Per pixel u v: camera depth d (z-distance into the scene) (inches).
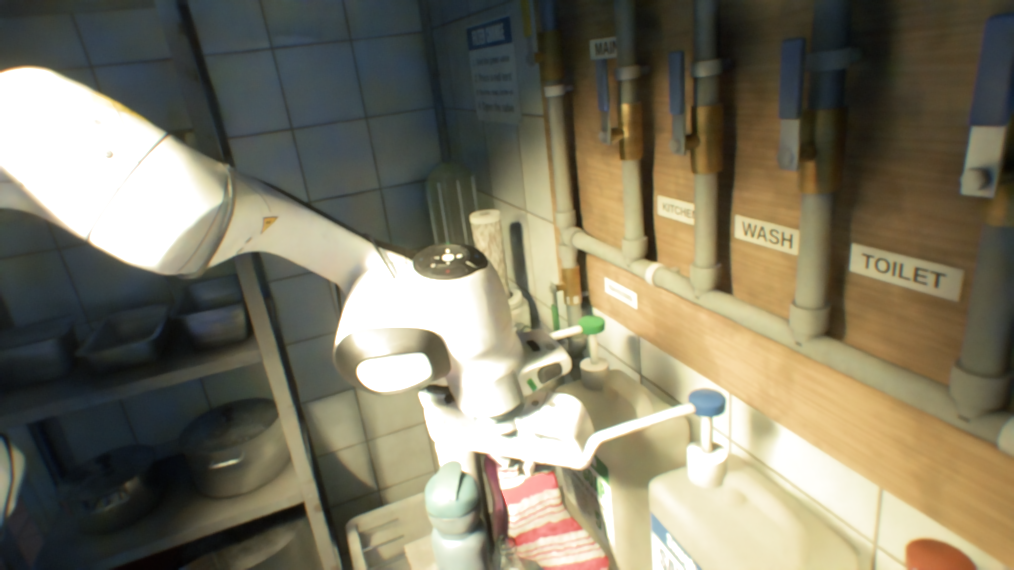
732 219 26.08
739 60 23.65
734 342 27.91
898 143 18.61
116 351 51.35
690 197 28.36
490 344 22.40
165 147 18.77
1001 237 15.02
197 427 61.14
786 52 18.18
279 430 61.67
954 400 17.27
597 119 34.50
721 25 24.11
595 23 32.41
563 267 39.46
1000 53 13.25
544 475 28.73
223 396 67.87
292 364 69.67
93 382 50.95
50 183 17.31
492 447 27.34
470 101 55.63
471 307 21.40
